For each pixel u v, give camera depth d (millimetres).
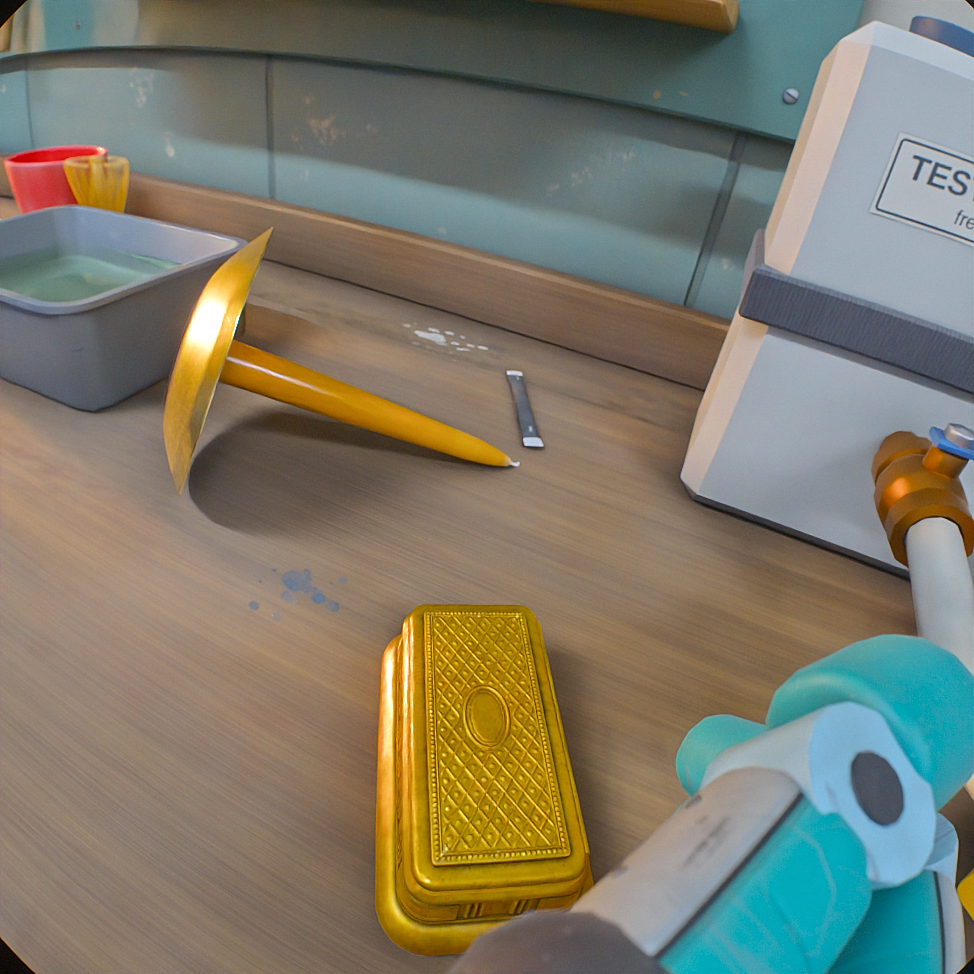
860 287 255
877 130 221
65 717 190
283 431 354
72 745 183
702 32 367
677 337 478
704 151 425
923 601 192
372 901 163
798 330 272
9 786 166
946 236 229
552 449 383
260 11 473
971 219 221
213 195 588
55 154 560
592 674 243
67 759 179
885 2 325
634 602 281
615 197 468
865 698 66
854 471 299
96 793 172
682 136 425
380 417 308
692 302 487
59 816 163
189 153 606
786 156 404
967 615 177
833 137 231
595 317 497
